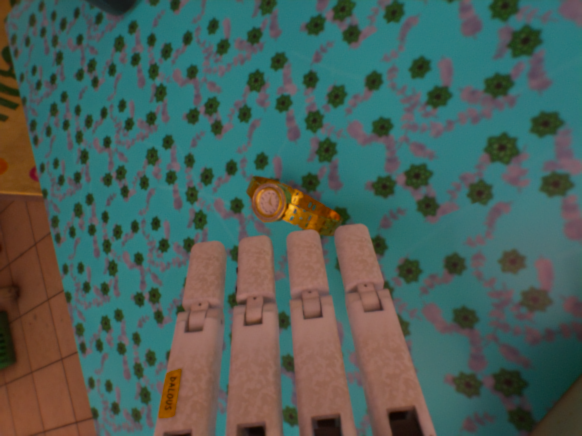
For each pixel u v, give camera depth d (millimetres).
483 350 207
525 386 197
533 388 196
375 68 238
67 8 409
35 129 440
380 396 100
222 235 299
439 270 219
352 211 245
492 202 205
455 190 215
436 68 220
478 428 208
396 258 231
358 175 243
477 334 209
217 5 303
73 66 402
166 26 332
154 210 339
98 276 379
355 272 133
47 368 1833
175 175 326
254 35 285
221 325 130
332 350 111
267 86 279
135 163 352
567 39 189
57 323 1791
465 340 212
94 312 382
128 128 357
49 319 1826
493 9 205
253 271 138
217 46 303
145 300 344
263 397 103
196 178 314
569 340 188
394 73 232
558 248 191
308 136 262
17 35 462
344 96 248
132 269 353
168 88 330
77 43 399
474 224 210
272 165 276
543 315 194
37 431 1878
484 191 207
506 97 202
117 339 364
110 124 371
